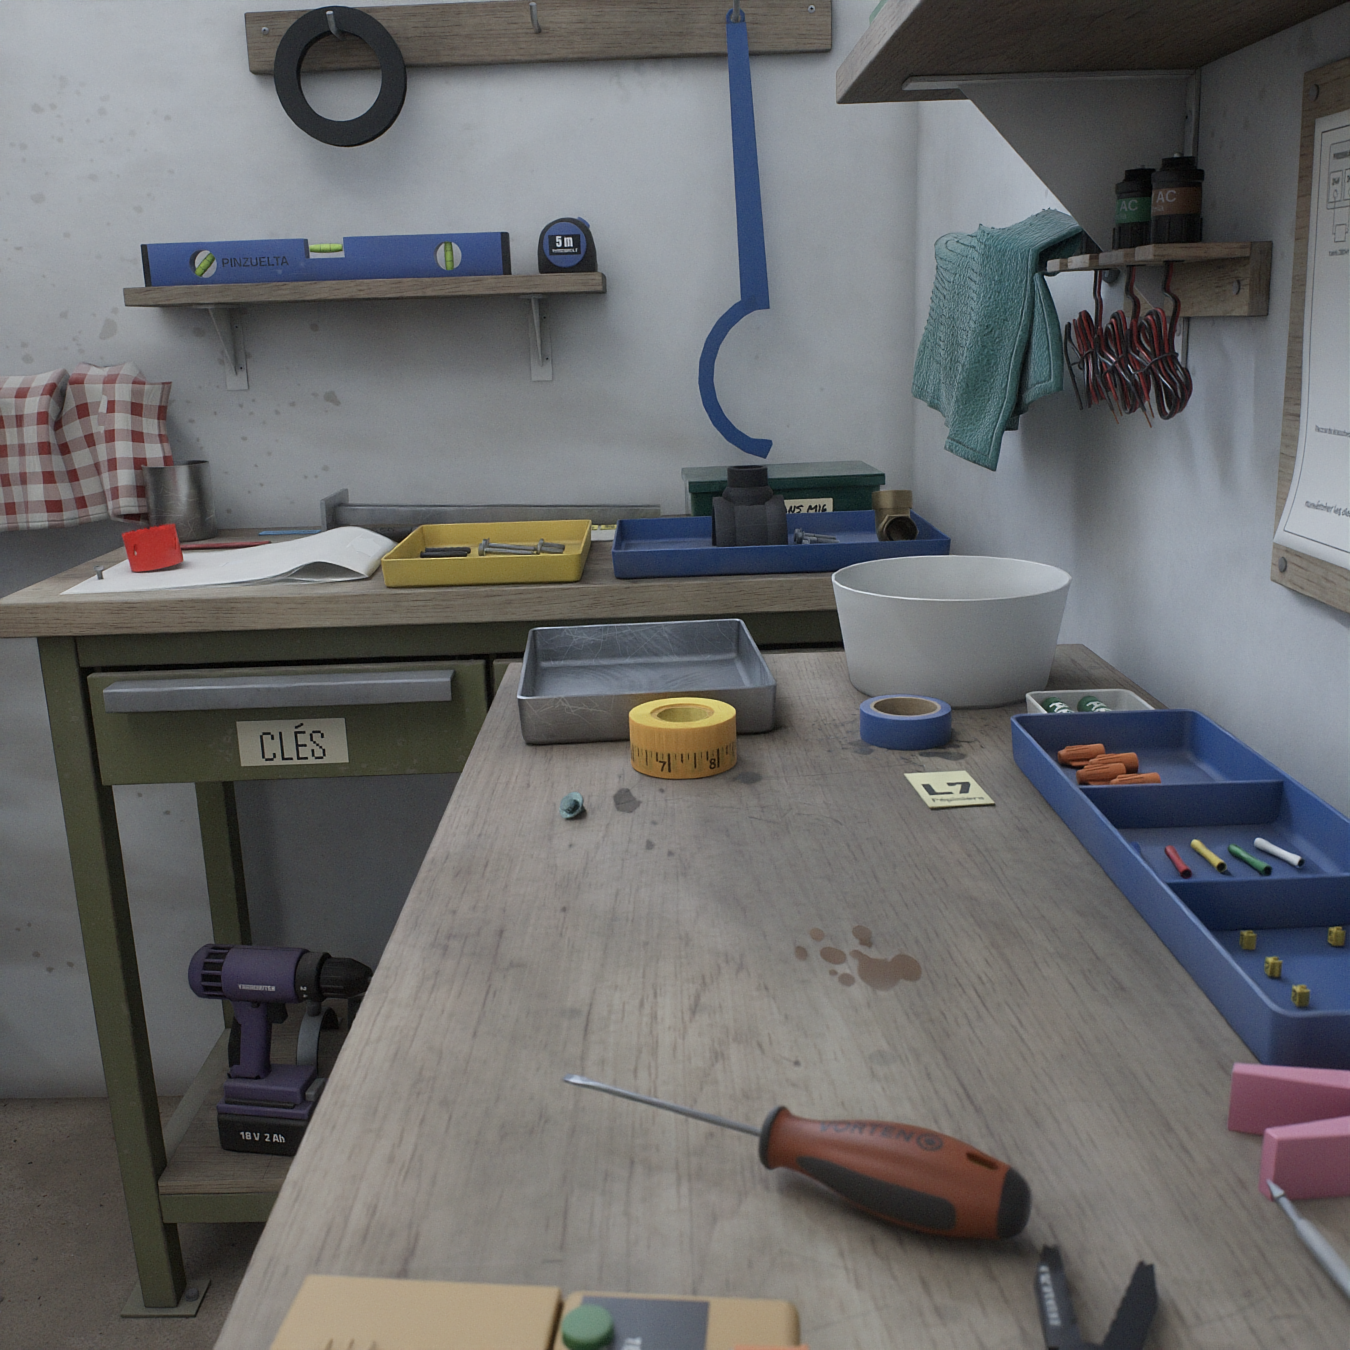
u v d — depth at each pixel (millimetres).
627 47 1613
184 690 1295
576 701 789
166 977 1930
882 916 556
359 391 1729
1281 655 723
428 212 1677
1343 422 629
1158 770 712
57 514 1638
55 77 1636
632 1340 295
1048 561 1151
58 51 1628
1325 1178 369
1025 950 524
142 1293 1523
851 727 813
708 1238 366
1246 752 668
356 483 1758
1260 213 729
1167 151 821
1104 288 988
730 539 1351
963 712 836
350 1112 431
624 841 646
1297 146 682
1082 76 798
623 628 972
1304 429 668
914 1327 331
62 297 1700
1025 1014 476
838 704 862
